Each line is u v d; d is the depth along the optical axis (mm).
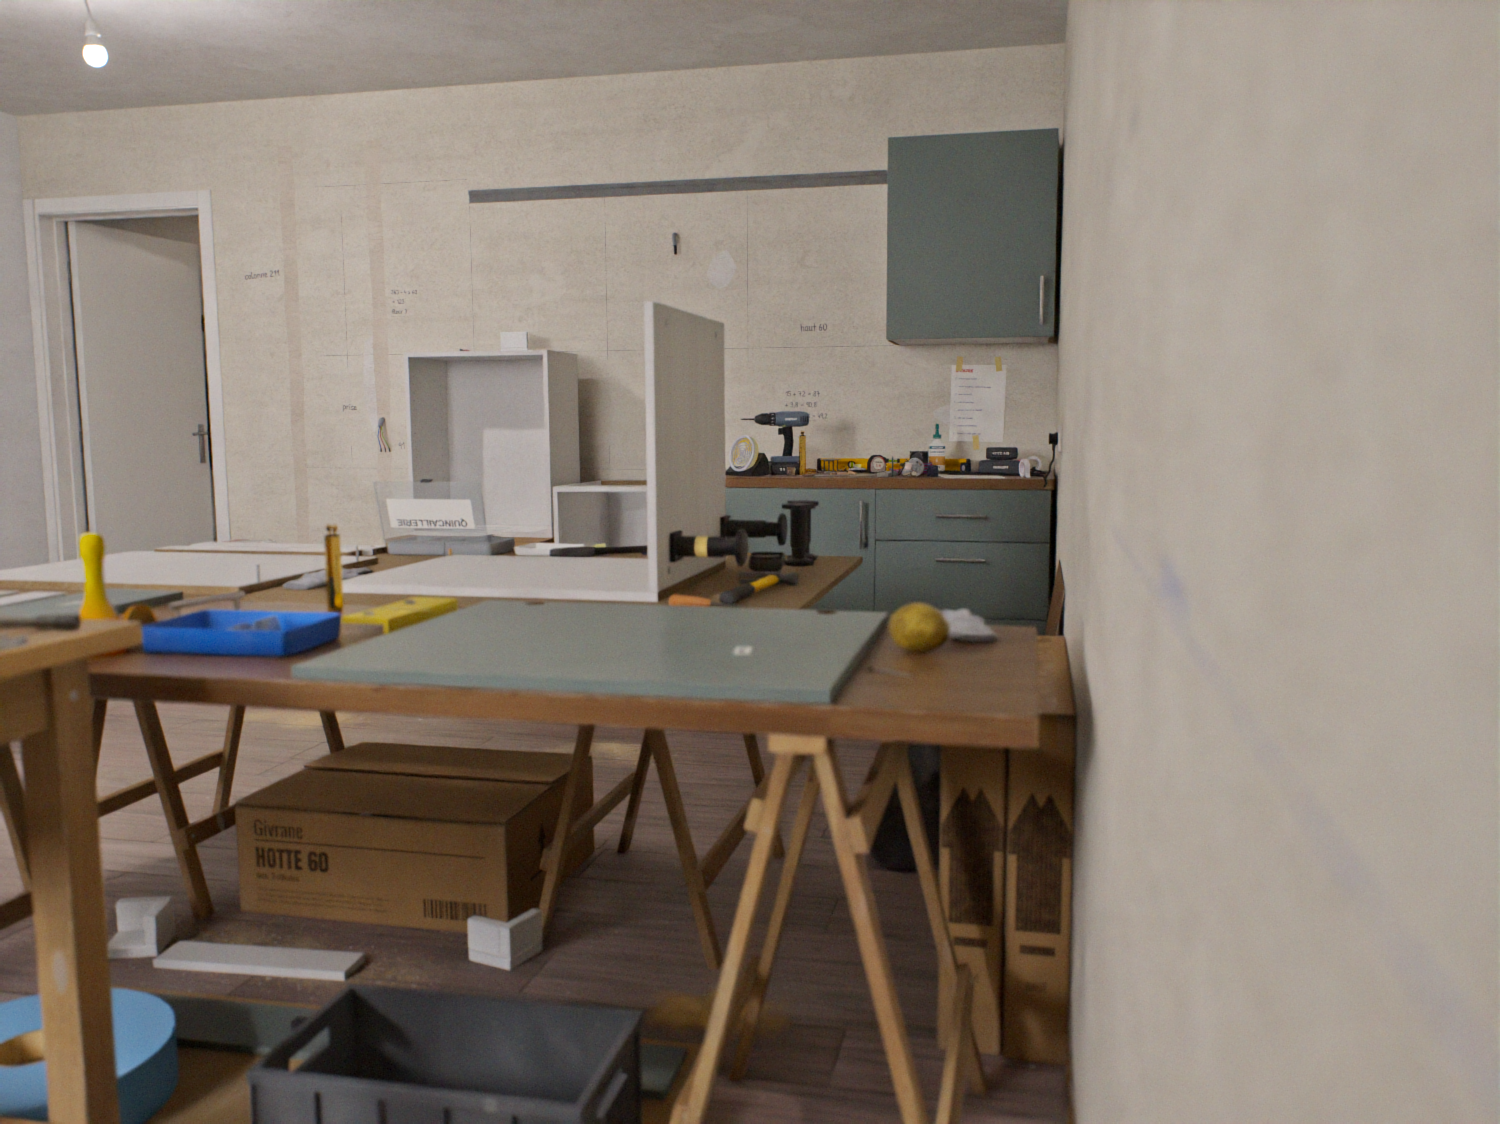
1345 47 339
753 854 1566
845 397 4894
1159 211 851
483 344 5207
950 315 4423
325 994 2395
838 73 4752
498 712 1538
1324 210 359
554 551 3150
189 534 6555
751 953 2569
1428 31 266
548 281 5110
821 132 4793
